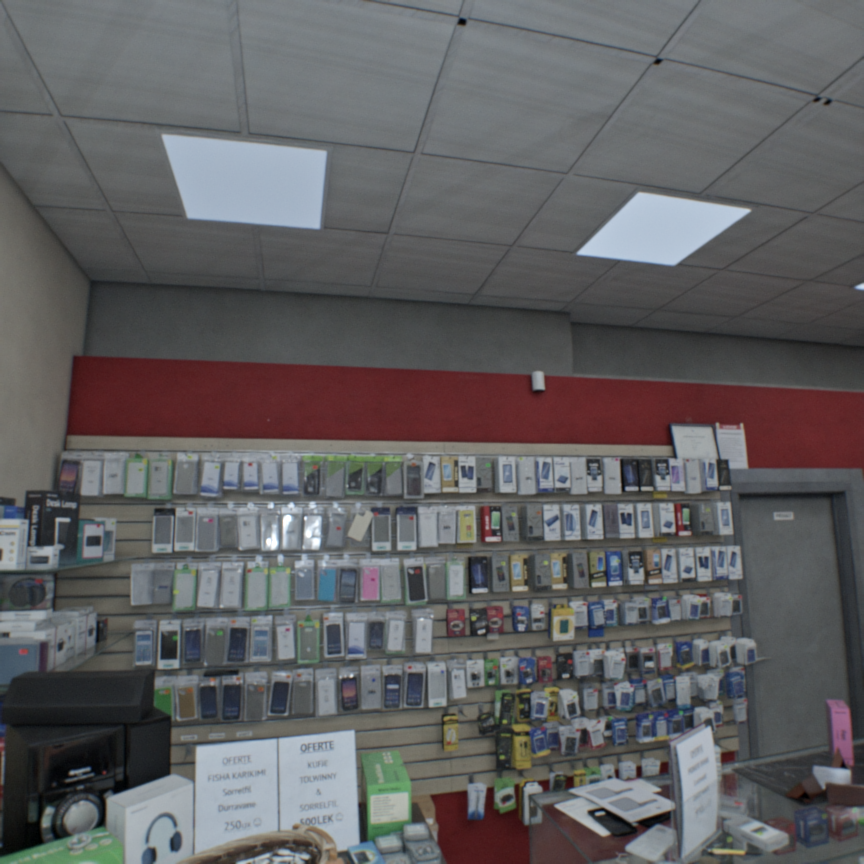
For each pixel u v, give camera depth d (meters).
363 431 3.098
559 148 2.067
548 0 1.456
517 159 2.129
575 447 3.343
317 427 3.045
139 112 1.820
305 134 1.965
